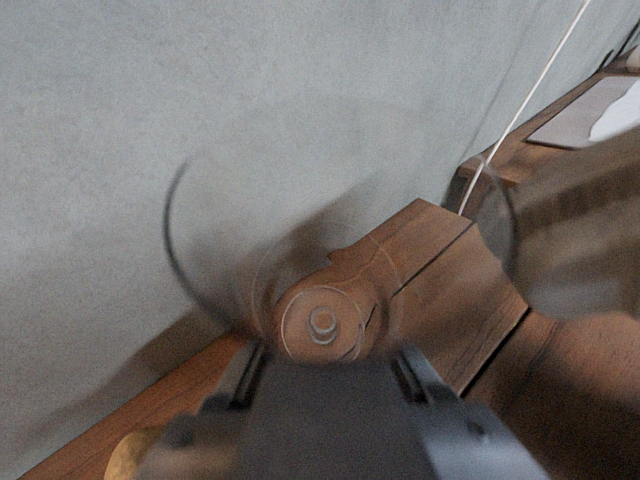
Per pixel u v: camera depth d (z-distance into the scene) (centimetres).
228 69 14.4
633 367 19.2
